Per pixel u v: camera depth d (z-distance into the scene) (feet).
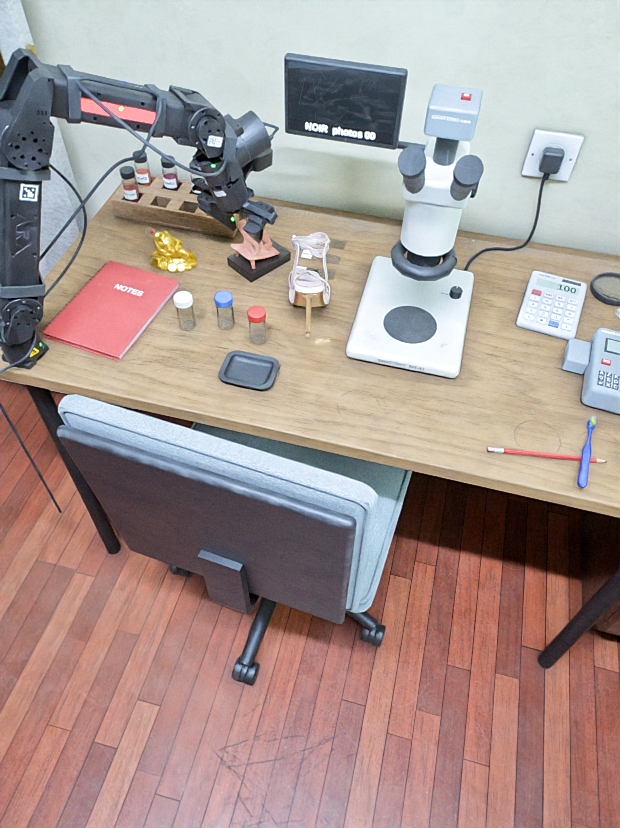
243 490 2.508
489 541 5.576
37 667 4.849
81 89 2.632
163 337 3.641
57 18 3.976
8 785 4.380
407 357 3.445
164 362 3.521
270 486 2.547
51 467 5.954
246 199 3.559
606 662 4.964
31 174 2.787
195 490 2.641
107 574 5.313
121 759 4.481
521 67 3.521
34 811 4.291
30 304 3.222
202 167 3.268
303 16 3.603
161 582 5.278
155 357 3.543
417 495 5.848
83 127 4.506
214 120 3.052
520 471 3.124
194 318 3.744
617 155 3.744
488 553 5.504
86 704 4.695
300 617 5.120
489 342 3.672
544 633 5.089
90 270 3.989
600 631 5.111
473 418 3.323
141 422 2.618
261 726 4.624
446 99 2.664
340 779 4.431
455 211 2.912
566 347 3.589
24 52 2.647
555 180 3.941
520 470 3.127
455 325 3.603
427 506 5.778
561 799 4.396
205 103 3.050
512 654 4.980
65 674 4.821
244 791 4.376
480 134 3.843
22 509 5.676
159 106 2.872
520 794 4.406
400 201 4.307
